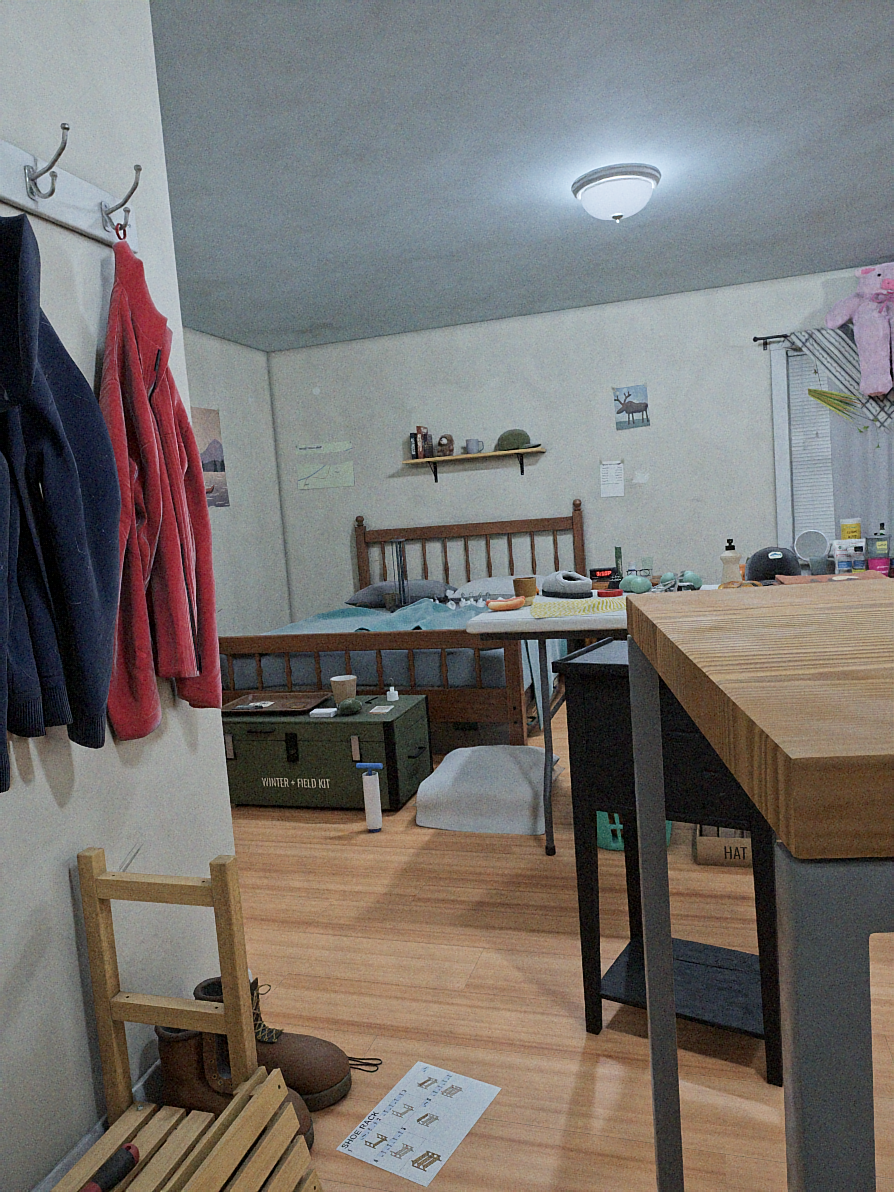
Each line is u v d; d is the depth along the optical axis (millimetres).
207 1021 1362
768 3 2098
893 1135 1405
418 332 5532
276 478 5922
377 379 5650
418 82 2354
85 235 1521
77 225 1477
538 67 2322
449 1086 1605
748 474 5034
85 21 1545
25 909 1326
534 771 3025
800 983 276
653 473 5194
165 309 1738
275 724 3195
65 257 1471
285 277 4111
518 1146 1442
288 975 2045
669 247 4084
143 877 1385
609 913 2232
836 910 273
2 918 1284
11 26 1376
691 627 545
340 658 3739
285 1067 1576
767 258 4414
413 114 2540
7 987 1287
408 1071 1658
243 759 3253
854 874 271
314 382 5786
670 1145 788
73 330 1482
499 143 2787
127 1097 1447
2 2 1361
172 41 2069
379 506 5746
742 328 4955
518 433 5242
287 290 4336
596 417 5257
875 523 4752
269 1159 1281
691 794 1564
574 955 2038
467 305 4942
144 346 1545
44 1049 1351
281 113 2472
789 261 4509
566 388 5292
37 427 1231
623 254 4148
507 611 2745
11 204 1356
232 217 3269
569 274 4439
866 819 269
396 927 2243
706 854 2472
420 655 3635
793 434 4965
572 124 2687
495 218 3503
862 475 4777
